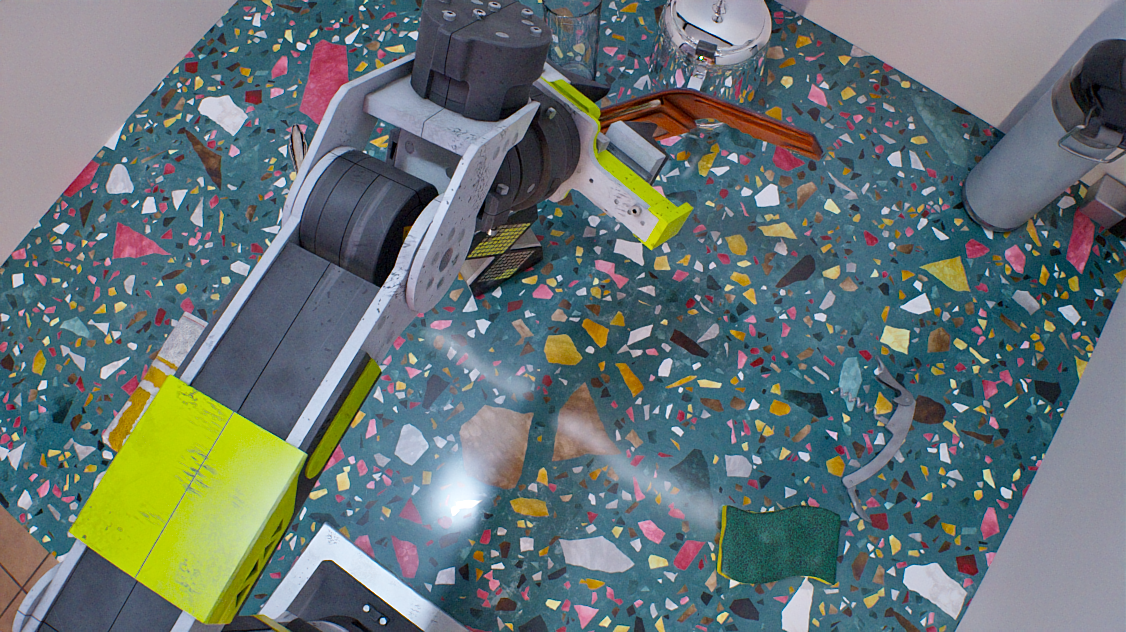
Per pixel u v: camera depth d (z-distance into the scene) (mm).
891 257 828
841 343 802
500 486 765
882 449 765
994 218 804
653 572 739
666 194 853
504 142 363
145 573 289
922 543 741
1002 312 808
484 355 804
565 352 803
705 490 761
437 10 360
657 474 766
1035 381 786
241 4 939
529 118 381
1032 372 789
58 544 751
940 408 780
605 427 780
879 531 746
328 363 324
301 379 321
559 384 794
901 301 814
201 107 896
